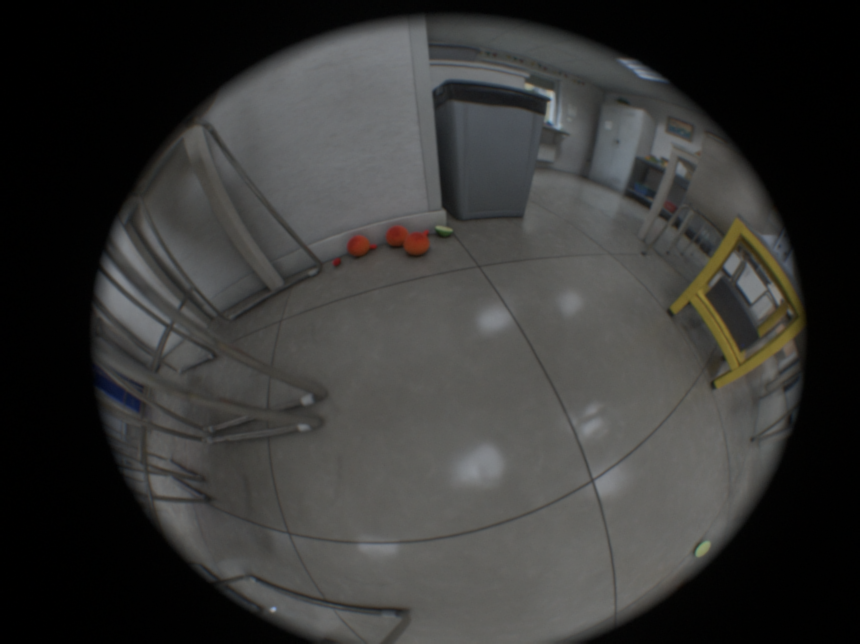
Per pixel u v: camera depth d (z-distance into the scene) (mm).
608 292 469
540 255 562
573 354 369
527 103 246
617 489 203
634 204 1507
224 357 403
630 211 1150
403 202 529
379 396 342
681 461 182
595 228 734
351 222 532
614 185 1895
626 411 287
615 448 251
